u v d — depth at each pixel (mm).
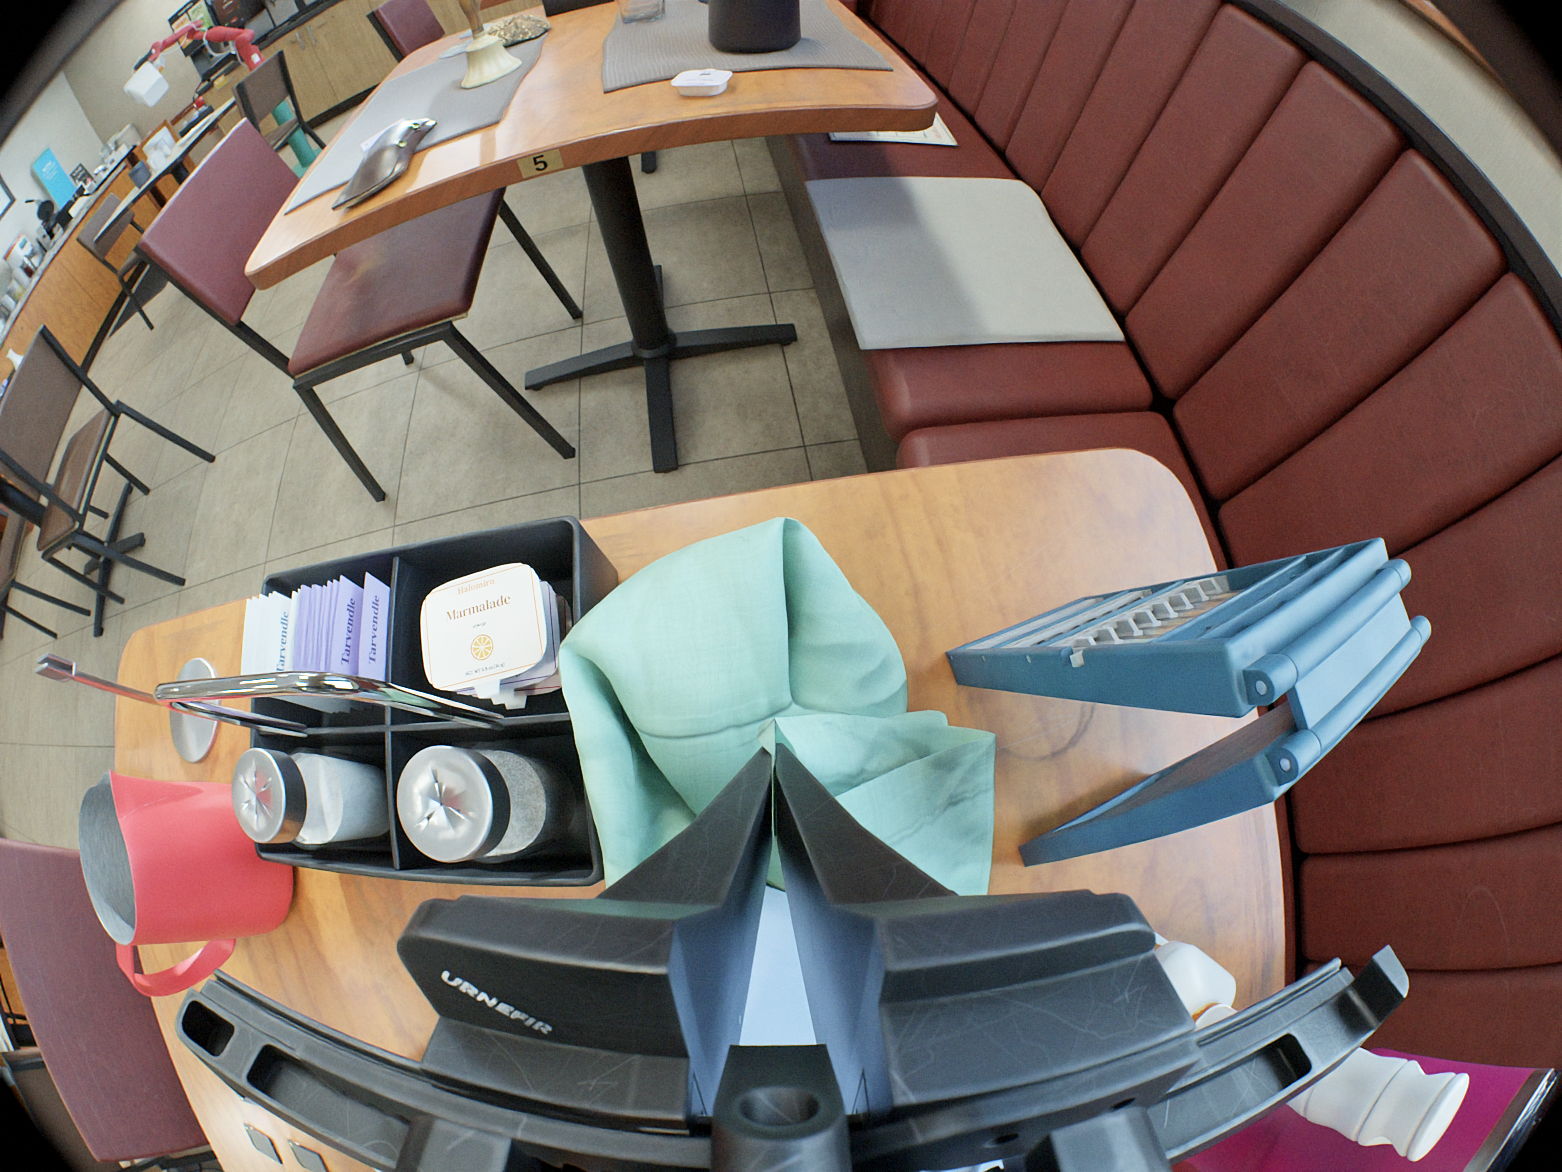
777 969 121
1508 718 199
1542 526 161
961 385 643
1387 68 156
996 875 210
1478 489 233
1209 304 525
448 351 1242
